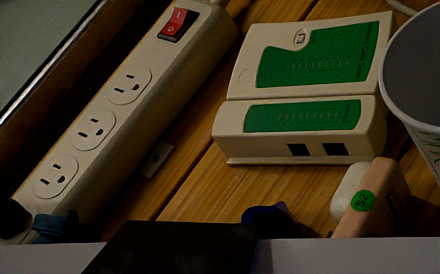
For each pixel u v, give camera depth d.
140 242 0.060
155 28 0.566
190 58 0.540
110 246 0.059
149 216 0.506
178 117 0.549
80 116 0.542
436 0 0.518
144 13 0.696
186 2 0.569
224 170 0.503
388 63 0.357
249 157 0.497
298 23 0.518
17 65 0.628
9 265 0.059
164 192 0.513
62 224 0.423
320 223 0.451
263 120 0.479
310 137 0.460
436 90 0.390
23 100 0.605
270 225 0.464
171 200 0.506
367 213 0.400
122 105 0.530
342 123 0.453
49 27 0.643
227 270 0.054
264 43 0.519
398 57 0.364
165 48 0.548
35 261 0.060
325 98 0.469
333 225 0.447
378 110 0.454
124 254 0.057
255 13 0.583
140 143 0.526
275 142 0.474
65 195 0.500
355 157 0.464
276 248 0.062
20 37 0.651
